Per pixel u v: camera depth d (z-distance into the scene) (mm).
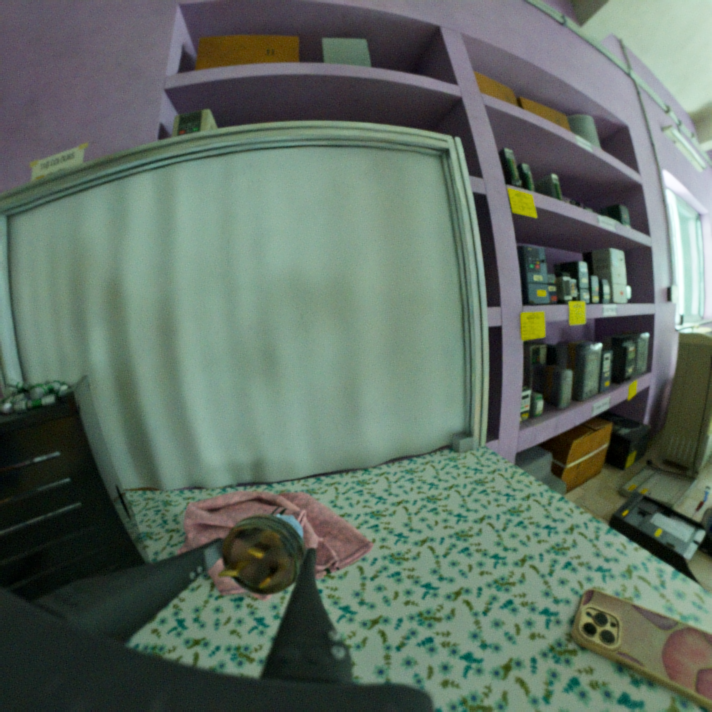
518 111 694
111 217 397
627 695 82
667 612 123
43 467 167
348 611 242
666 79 932
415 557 323
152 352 466
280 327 521
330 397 568
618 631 126
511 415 836
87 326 414
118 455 464
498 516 372
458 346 614
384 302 568
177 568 68
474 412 595
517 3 612
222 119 660
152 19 370
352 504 468
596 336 1569
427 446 631
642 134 919
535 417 945
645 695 76
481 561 290
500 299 765
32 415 163
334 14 531
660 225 1029
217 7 426
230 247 477
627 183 986
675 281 1148
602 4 553
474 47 658
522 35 646
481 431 609
